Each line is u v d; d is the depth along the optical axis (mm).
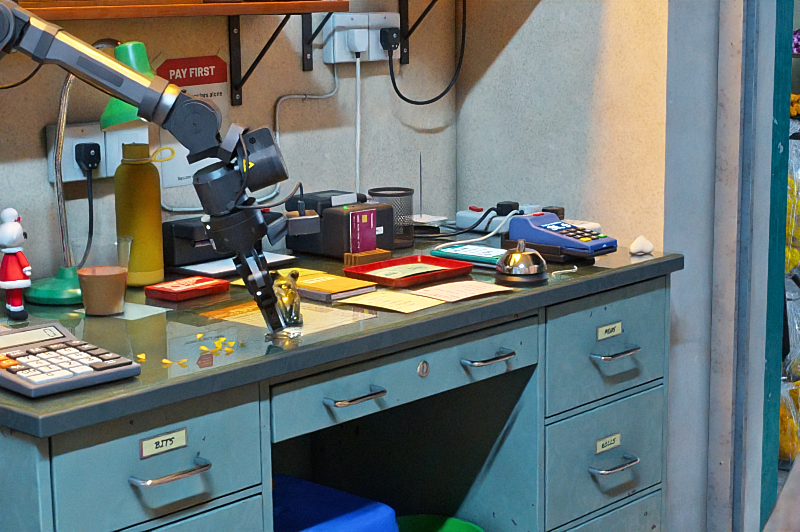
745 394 2938
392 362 2118
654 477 2655
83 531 1759
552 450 2422
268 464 1967
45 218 2359
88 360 1803
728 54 2801
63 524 1737
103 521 1778
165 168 2518
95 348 1858
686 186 2790
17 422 1704
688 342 2857
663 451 2670
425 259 2504
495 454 2459
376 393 2051
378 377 2100
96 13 2133
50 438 1714
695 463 2927
